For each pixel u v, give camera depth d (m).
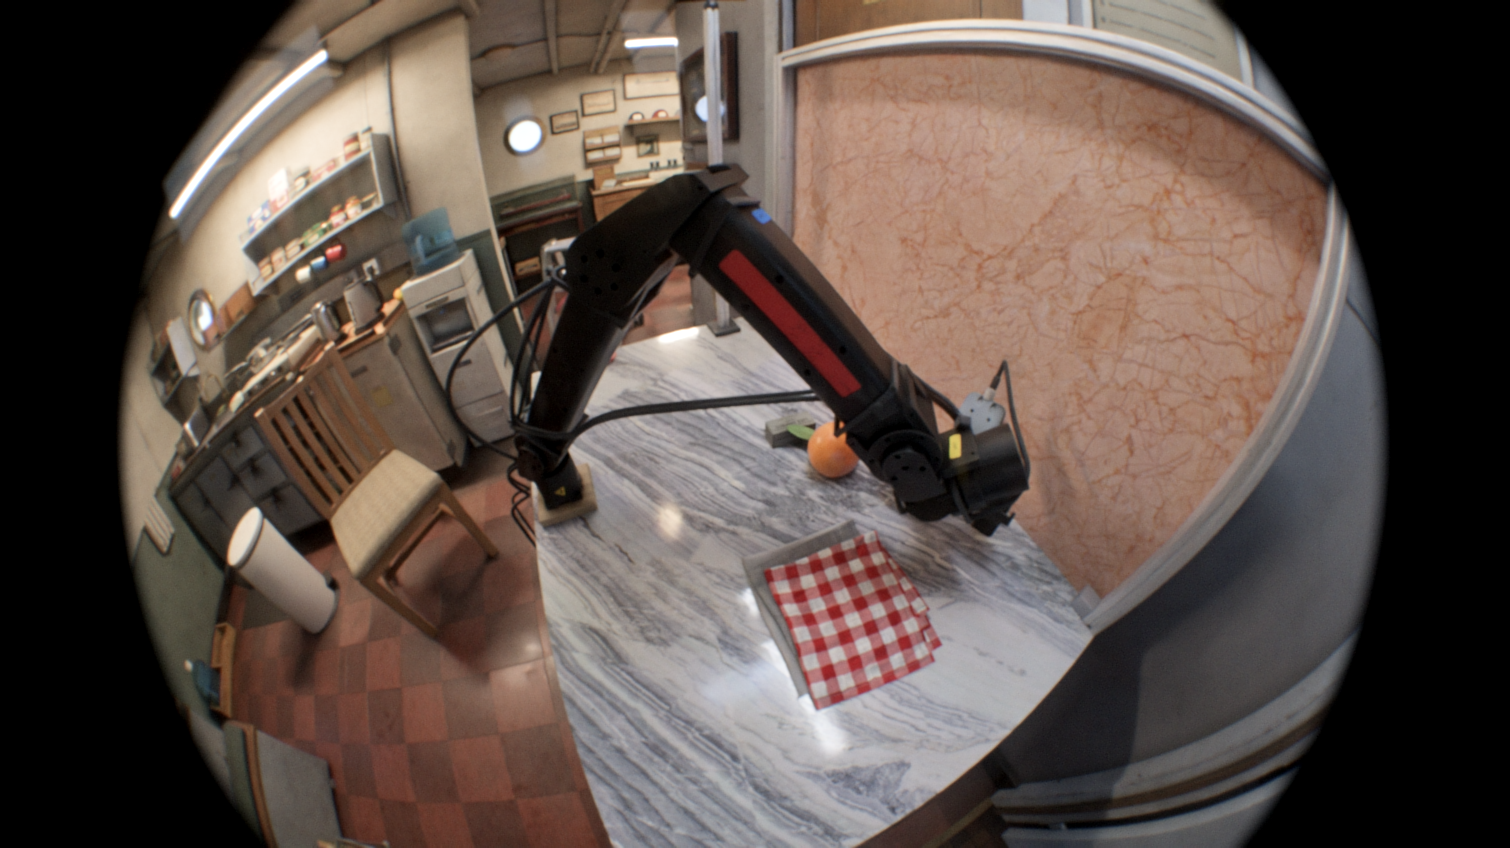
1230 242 0.109
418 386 1.284
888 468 0.283
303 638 0.800
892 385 0.251
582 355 0.290
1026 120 0.246
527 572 1.274
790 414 0.627
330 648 0.833
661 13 1.378
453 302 1.353
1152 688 0.316
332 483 1.265
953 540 0.447
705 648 0.362
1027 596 0.378
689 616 0.388
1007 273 0.366
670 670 0.343
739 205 0.202
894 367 0.269
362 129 0.693
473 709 0.862
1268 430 0.107
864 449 0.289
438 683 0.896
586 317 0.264
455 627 1.068
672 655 0.355
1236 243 0.103
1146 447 0.259
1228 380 0.154
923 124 0.367
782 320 0.236
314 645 0.805
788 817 0.235
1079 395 0.328
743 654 0.357
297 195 0.575
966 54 0.251
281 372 0.790
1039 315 0.347
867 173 0.501
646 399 0.662
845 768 0.268
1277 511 0.139
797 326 0.237
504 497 1.533
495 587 1.213
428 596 1.139
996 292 0.391
